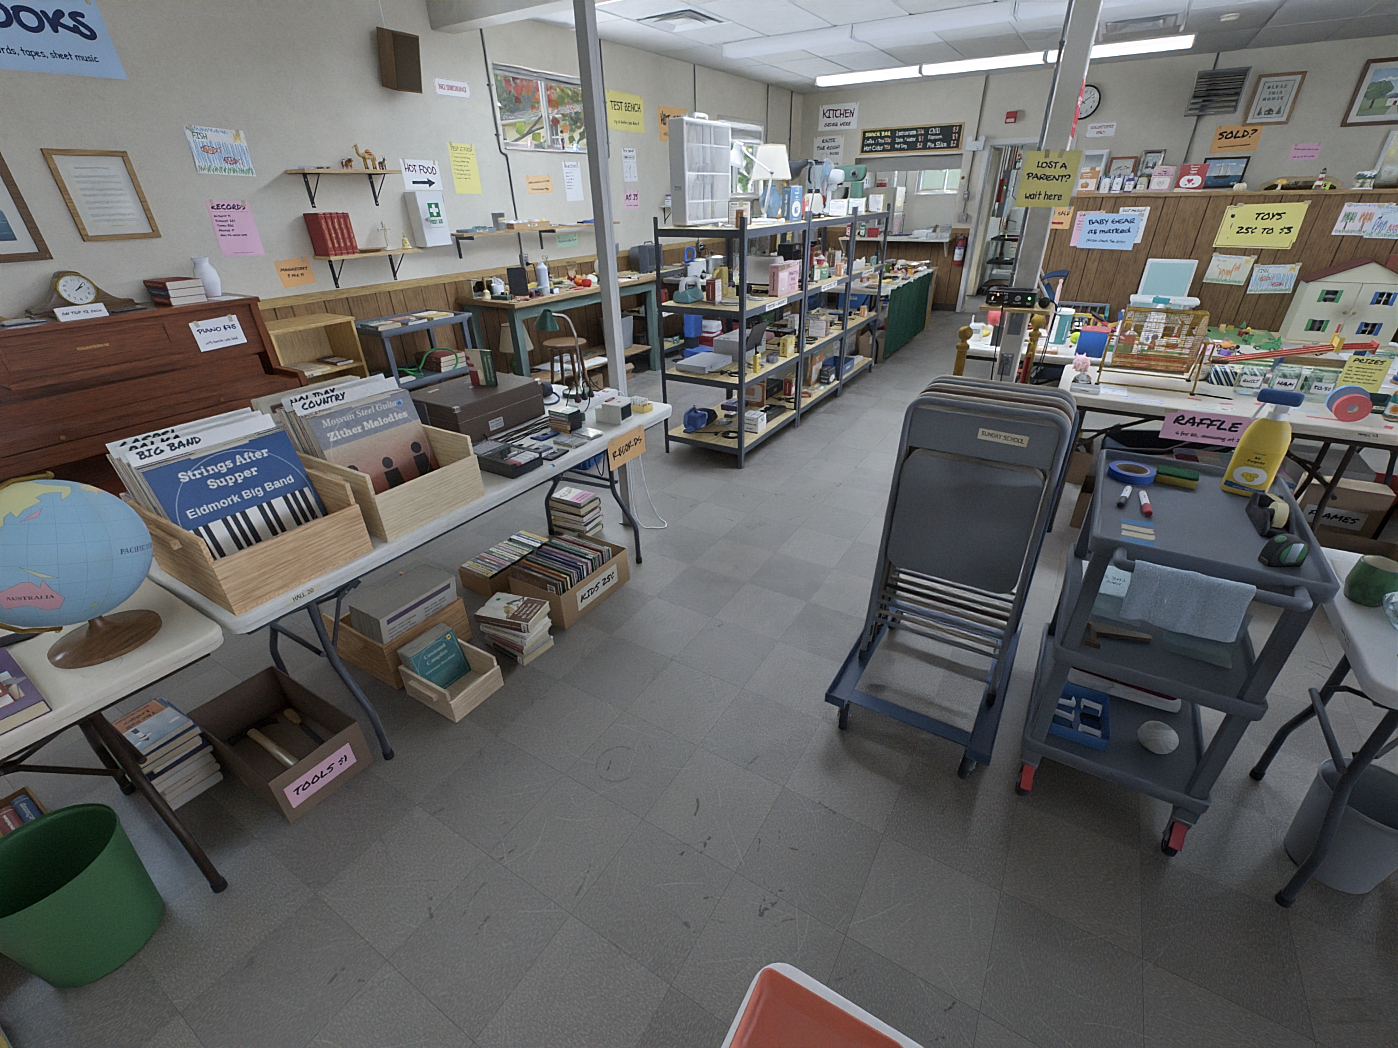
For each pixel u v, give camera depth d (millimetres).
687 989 1373
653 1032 1304
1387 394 2532
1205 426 2545
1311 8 4776
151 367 2940
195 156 3167
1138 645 1586
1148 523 1482
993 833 1689
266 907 1550
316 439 1691
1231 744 1438
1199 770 1513
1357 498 2844
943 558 1882
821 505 3455
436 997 1369
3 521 1105
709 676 2256
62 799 1844
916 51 5983
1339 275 4558
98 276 2969
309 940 1479
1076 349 3356
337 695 2208
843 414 4835
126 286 3064
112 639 1306
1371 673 1176
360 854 1671
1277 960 1401
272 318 3643
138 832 1742
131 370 2881
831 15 4675
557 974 1404
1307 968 1385
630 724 2060
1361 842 1447
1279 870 1583
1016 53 6115
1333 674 1544
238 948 1467
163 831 1744
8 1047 1260
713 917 1508
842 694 1987
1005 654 1859
